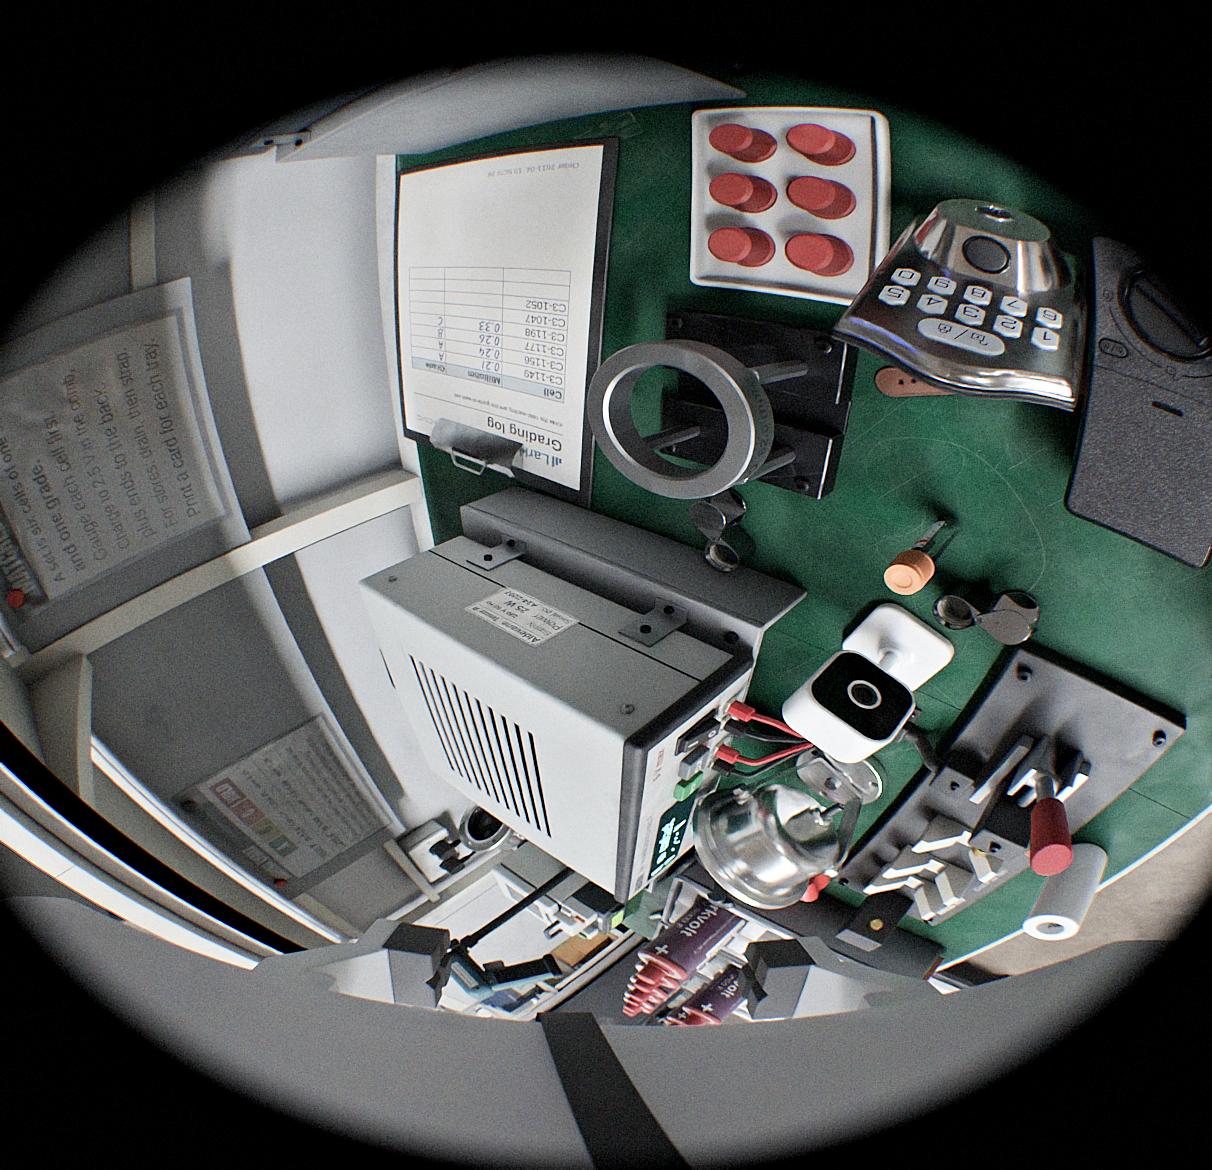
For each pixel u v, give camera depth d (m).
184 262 0.311
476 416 0.460
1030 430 0.218
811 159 0.182
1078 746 0.268
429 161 0.311
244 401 0.442
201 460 0.400
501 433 0.454
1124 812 0.268
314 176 0.330
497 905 1.445
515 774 0.454
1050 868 0.174
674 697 0.314
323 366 0.481
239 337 0.400
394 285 0.424
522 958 1.932
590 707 0.308
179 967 0.054
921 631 0.314
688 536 0.401
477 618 0.369
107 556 0.370
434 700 0.470
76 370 0.270
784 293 0.244
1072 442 0.206
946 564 0.290
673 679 0.325
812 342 0.248
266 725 0.583
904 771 0.388
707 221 0.244
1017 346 0.132
